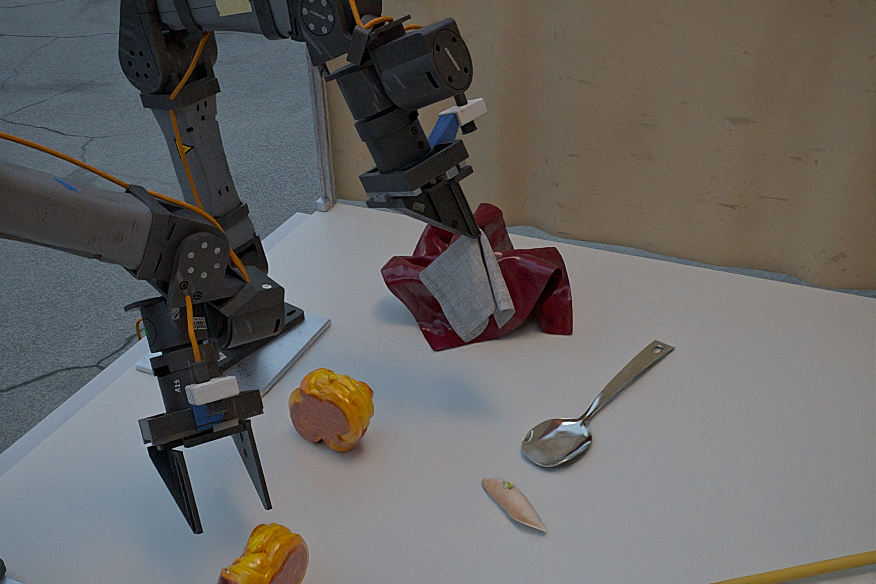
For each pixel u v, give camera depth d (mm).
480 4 1241
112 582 824
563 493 906
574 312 1192
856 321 1156
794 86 1126
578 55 1214
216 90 973
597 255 1322
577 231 1354
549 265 1101
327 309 1214
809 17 1078
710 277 1260
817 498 891
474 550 846
